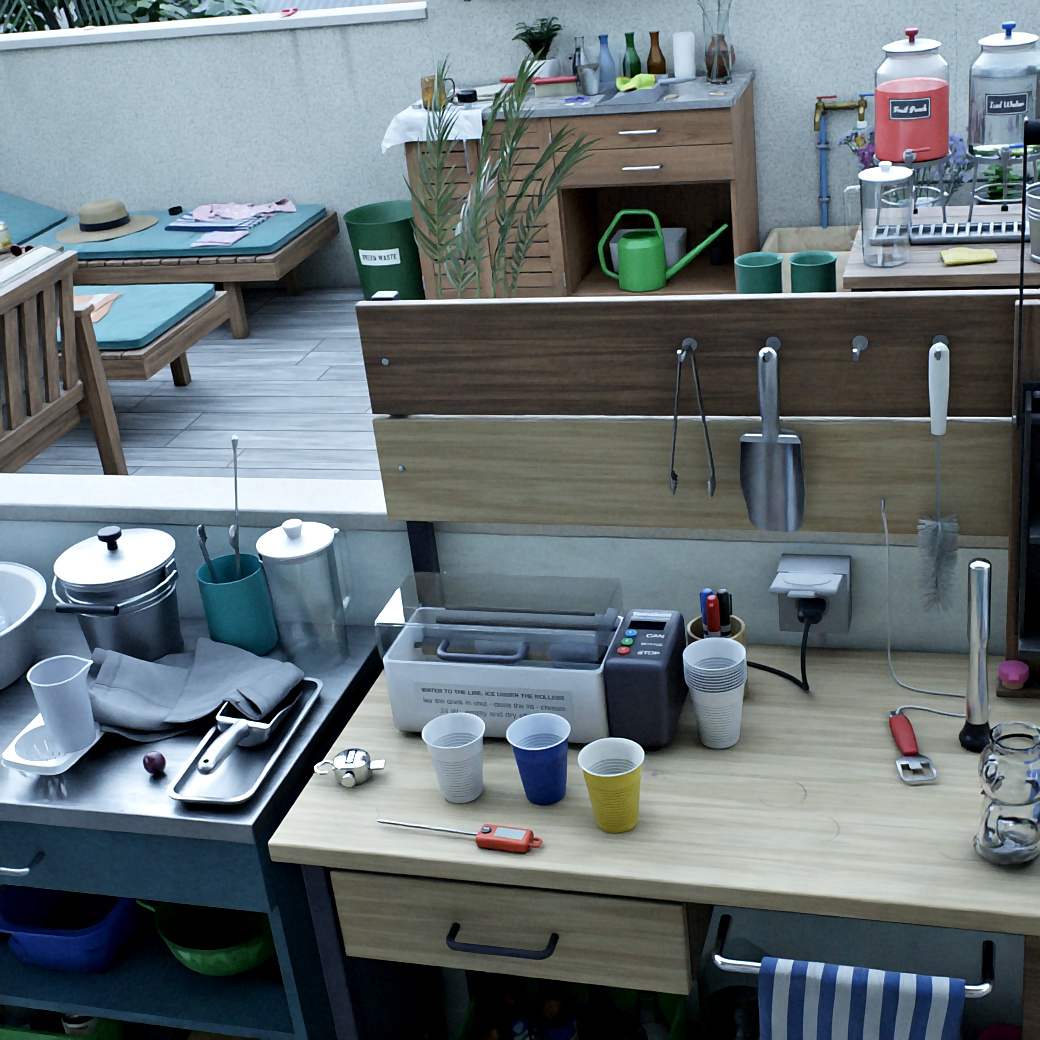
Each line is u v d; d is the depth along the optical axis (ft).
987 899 5.237
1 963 7.434
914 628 6.656
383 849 5.847
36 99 21.785
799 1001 5.417
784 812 5.781
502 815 5.956
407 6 19.944
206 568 7.283
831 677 6.568
